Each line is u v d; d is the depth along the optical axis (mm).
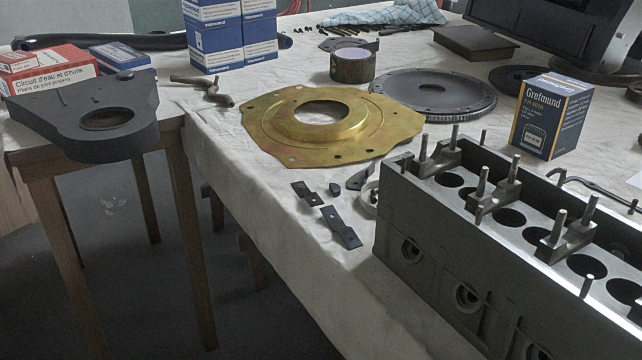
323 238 659
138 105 924
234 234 1900
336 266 615
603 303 379
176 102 1046
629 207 731
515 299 443
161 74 1200
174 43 1342
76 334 1482
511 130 888
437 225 509
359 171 805
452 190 554
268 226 758
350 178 786
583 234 456
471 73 1224
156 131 889
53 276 1694
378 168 822
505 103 1064
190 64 1265
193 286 1292
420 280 565
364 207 716
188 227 1186
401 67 1259
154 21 2427
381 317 549
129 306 1579
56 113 890
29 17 2111
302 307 1582
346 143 877
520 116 863
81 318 1138
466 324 515
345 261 620
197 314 1367
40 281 1673
